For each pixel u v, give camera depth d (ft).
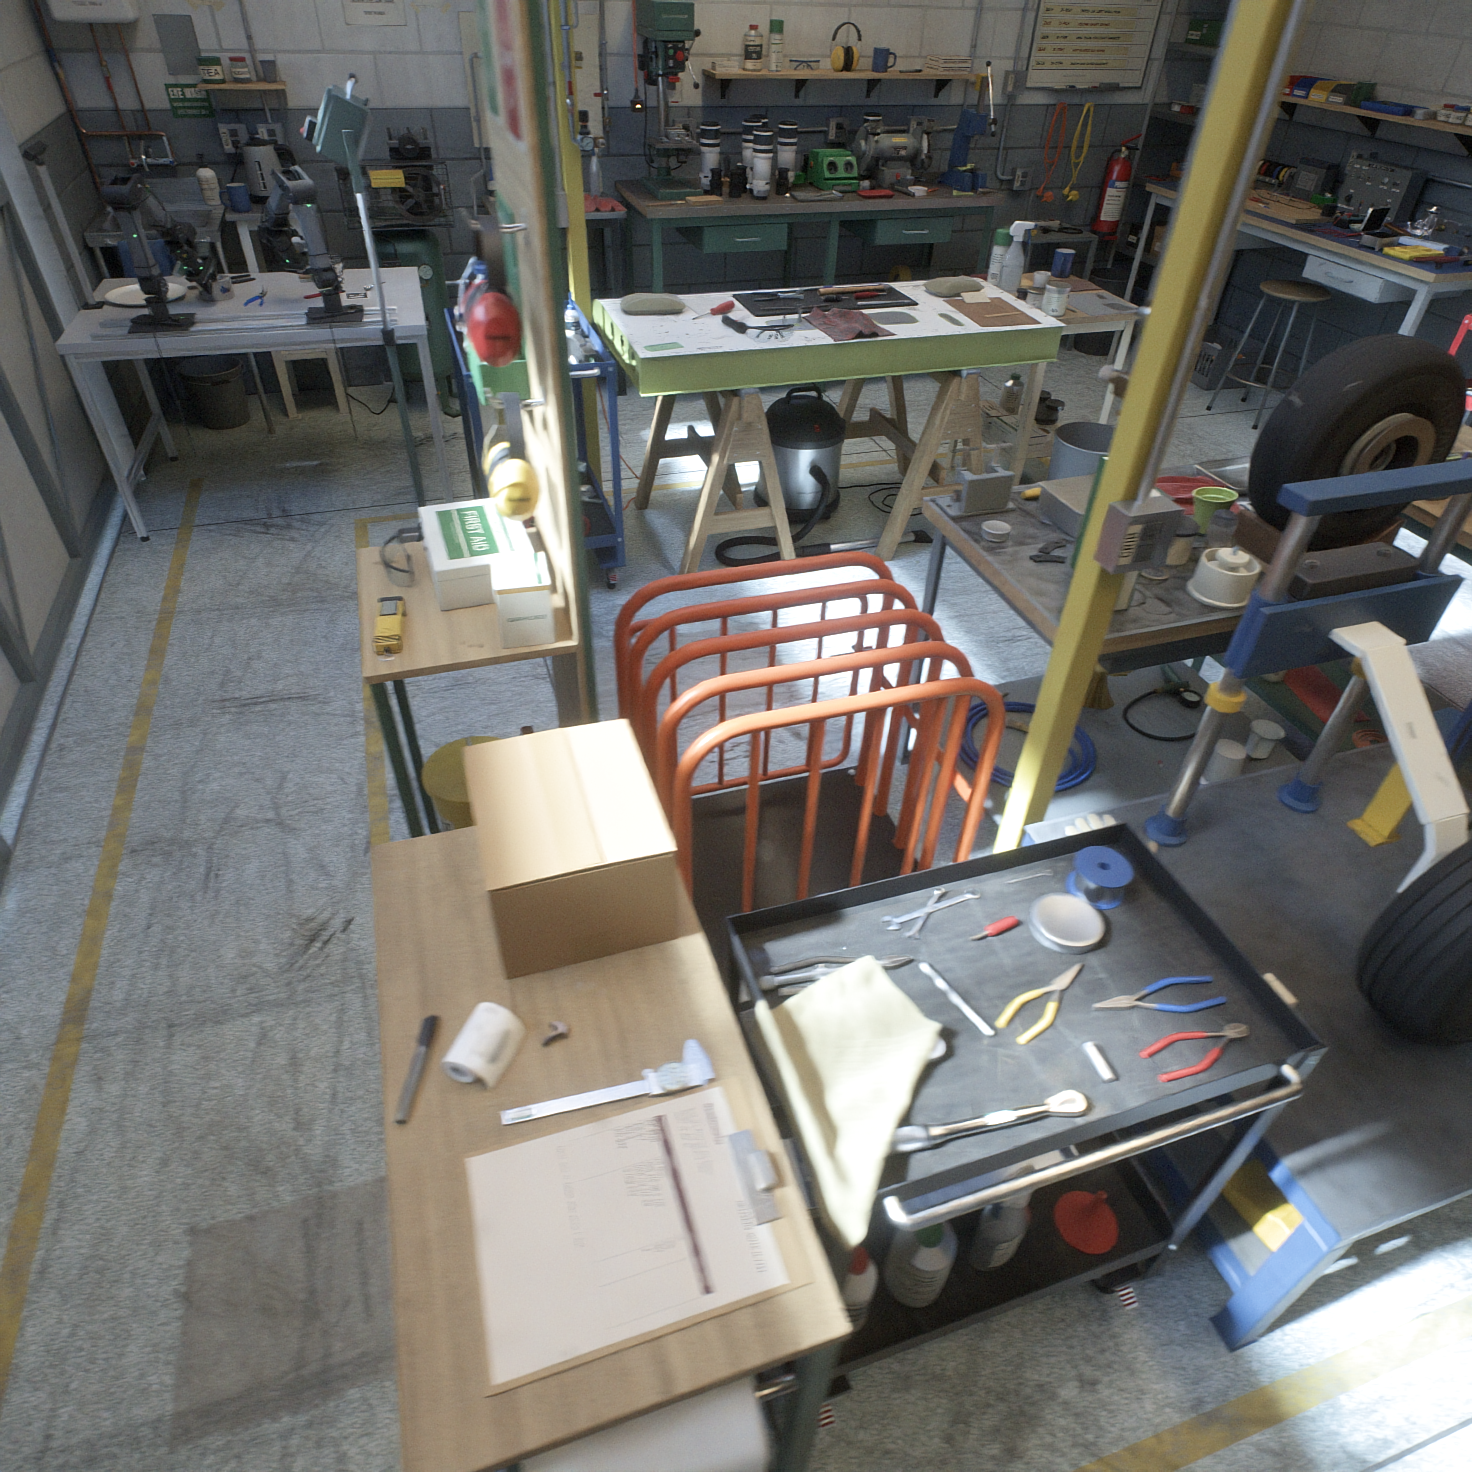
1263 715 9.884
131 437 12.926
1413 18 14.041
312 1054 6.575
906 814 7.959
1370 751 7.140
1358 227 13.924
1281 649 5.324
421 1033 3.658
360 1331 5.290
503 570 5.368
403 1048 3.645
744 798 8.648
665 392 9.863
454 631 5.586
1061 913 4.428
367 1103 6.315
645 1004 3.830
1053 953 4.336
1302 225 14.033
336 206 14.457
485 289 4.583
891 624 6.601
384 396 15.808
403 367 14.731
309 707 9.481
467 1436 2.713
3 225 10.900
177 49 12.810
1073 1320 5.449
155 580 11.202
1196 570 6.542
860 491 13.635
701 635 10.685
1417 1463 4.980
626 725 4.312
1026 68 16.322
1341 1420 5.116
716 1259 3.087
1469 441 8.175
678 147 14.105
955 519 7.321
